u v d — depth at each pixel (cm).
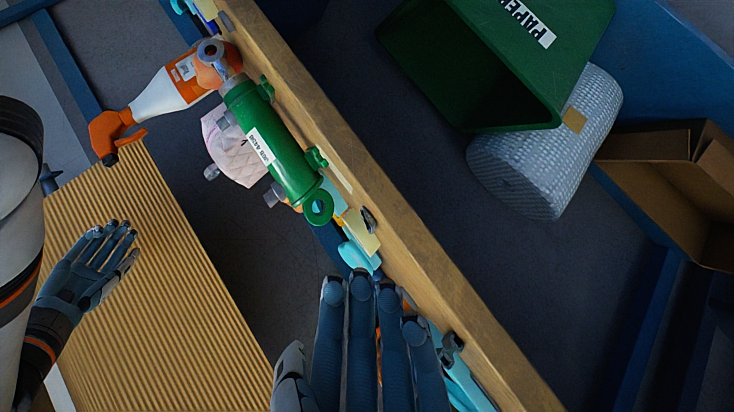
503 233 84.9
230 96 39.7
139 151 56.8
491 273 80.2
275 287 70.5
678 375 73.7
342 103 91.5
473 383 33.9
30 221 24.0
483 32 50.6
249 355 48.2
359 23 104.2
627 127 75.1
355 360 16.5
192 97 53.3
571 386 73.4
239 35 37.8
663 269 82.2
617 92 70.5
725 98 57.9
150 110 51.9
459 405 33.3
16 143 21.5
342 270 70.9
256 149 38.2
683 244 68.1
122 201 53.2
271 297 69.6
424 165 88.5
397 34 81.4
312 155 38.1
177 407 44.5
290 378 14.0
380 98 94.4
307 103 30.3
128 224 46.6
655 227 85.2
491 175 68.1
